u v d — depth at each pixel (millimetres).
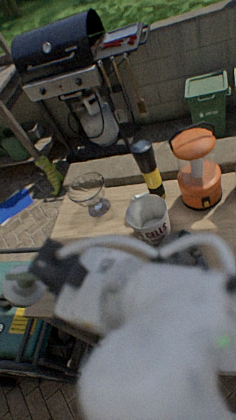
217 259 668
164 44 2088
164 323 171
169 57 2160
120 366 145
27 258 2165
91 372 154
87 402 144
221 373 1270
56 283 295
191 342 158
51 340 1377
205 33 1995
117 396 136
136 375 140
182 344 156
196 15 1918
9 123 2224
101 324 282
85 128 2374
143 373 142
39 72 1935
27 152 2547
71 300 322
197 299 187
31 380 1605
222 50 2074
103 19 4763
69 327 858
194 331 164
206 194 705
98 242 255
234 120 2338
